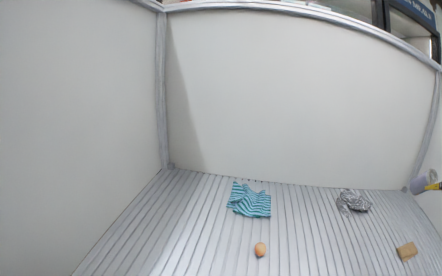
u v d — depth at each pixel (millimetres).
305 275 476
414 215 605
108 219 618
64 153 406
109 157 628
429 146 649
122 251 527
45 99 314
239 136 964
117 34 541
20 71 208
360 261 473
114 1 457
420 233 467
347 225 672
